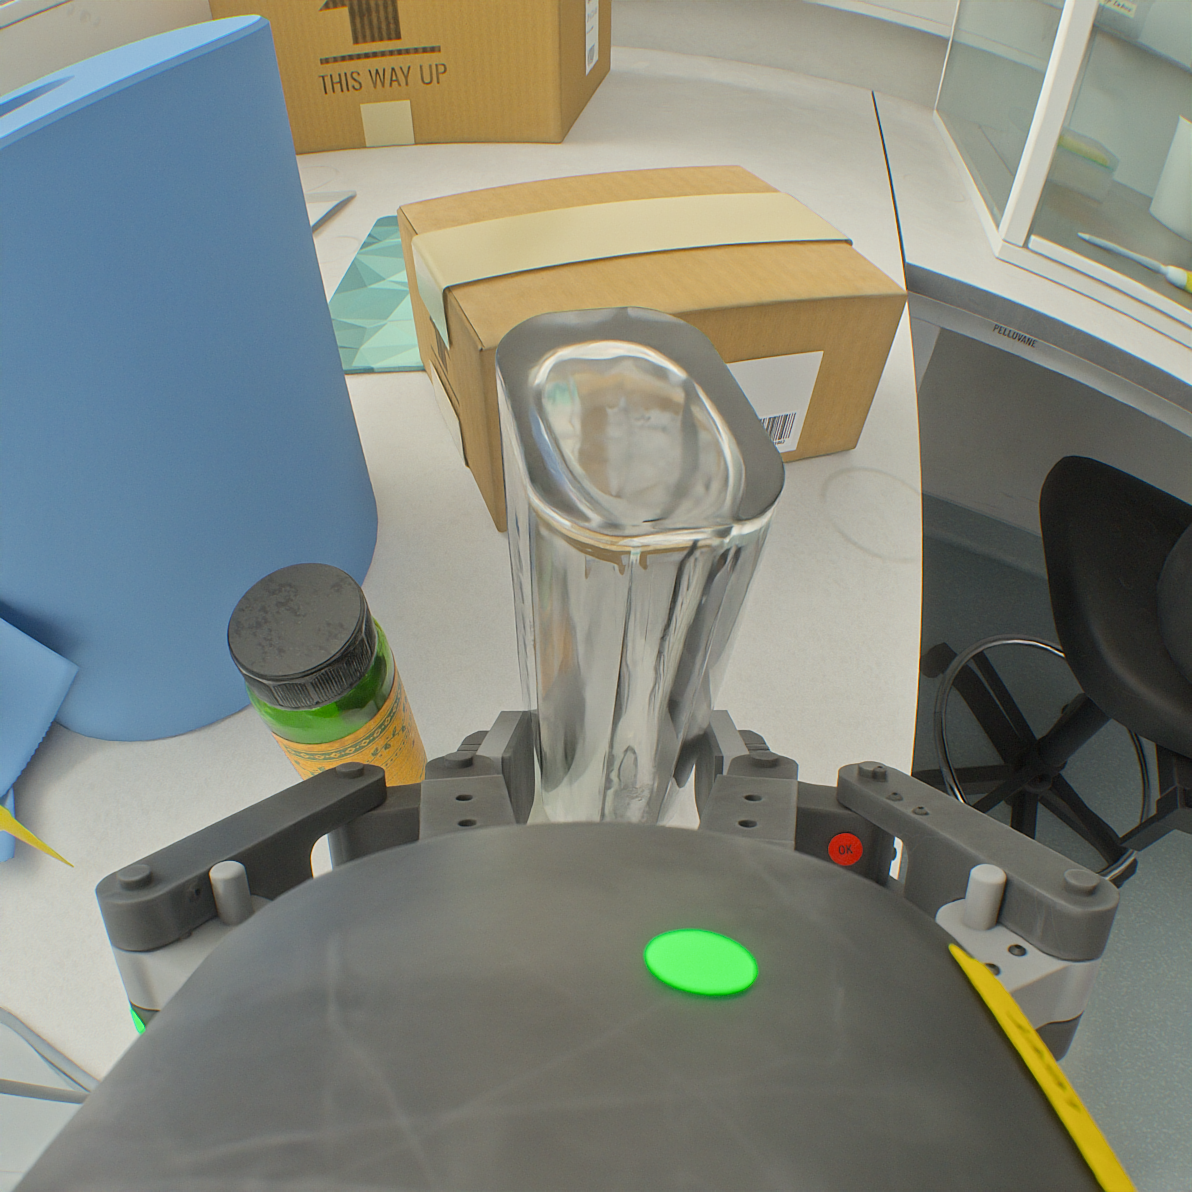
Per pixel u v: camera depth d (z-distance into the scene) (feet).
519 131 1.709
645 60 2.493
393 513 0.968
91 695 0.714
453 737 0.806
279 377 0.597
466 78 1.563
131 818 0.766
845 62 2.406
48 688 0.689
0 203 0.296
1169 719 1.947
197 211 0.416
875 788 0.375
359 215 1.495
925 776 3.617
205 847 0.330
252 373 0.561
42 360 0.400
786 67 2.548
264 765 0.795
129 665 0.684
